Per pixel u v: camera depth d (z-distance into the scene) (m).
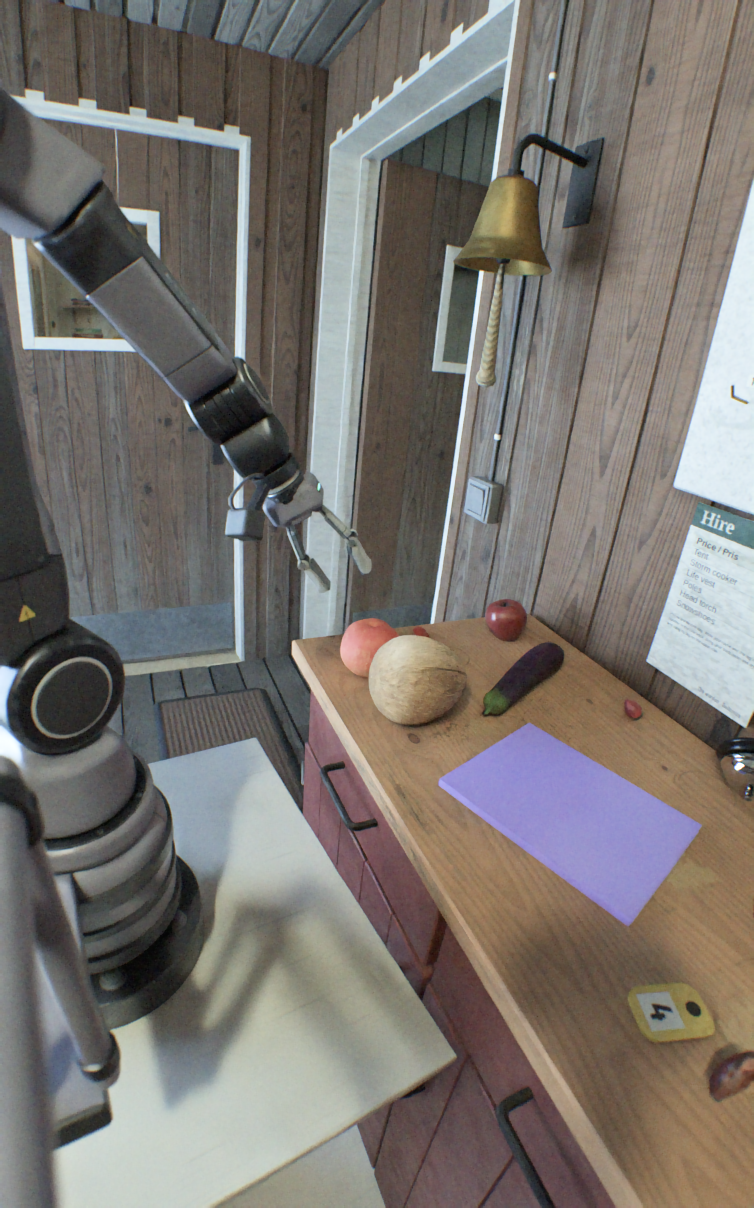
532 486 0.994
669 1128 0.312
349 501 2.274
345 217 1.785
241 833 0.710
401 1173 0.716
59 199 0.286
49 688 0.364
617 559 0.836
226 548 2.336
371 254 1.873
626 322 0.756
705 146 0.605
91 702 0.396
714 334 0.615
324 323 1.922
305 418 2.150
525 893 0.475
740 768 0.585
